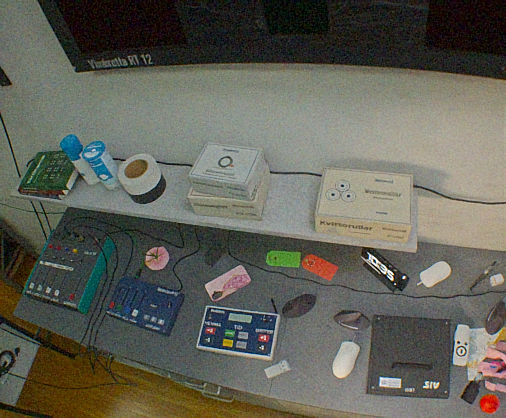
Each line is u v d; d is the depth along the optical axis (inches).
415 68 26.68
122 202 47.84
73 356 85.63
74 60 34.89
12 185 71.91
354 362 42.25
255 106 38.60
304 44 27.80
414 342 41.46
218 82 37.12
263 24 27.23
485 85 28.57
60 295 53.19
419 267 48.34
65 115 47.71
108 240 57.84
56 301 52.68
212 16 27.65
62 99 45.05
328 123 37.88
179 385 78.51
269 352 44.22
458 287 45.46
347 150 40.30
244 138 43.08
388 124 35.72
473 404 36.57
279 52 29.09
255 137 42.47
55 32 32.18
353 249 51.94
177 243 57.98
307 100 36.15
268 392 42.75
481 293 44.20
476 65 24.58
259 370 44.57
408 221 35.05
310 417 69.88
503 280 43.39
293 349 45.39
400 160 39.23
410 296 46.09
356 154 40.41
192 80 37.71
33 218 84.19
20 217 86.67
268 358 43.94
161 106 42.04
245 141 43.46
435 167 38.49
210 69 35.96
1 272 93.24
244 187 37.80
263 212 42.80
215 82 37.22
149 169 44.75
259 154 39.57
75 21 30.57
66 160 50.56
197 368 46.01
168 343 48.68
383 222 35.53
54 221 81.40
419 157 38.04
